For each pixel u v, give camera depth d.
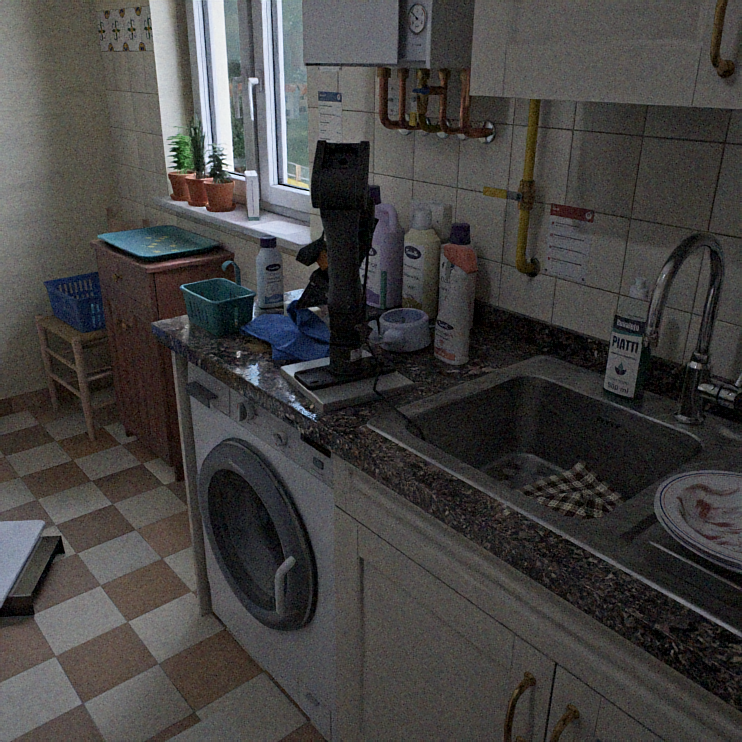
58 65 2.918
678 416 1.240
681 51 0.898
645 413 1.268
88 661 1.903
